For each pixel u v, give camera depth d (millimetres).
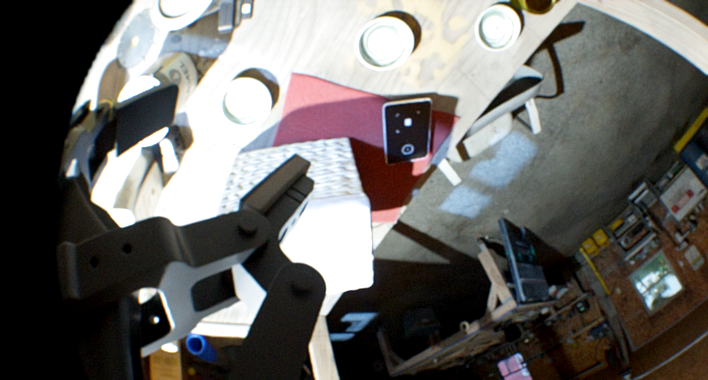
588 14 1249
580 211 3716
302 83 390
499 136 1419
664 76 1877
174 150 322
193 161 398
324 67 385
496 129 1375
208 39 250
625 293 4495
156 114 64
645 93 2042
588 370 4308
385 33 366
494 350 6134
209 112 347
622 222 4479
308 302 52
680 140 3164
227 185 378
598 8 328
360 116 488
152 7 90
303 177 87
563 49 1480
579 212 3731
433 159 647
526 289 2638
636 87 1942
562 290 3495
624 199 4103
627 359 3527
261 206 62
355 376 6131
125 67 166
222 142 404
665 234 3964
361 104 467
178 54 226
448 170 1254
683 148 3164
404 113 494
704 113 2672
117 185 310
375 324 4456
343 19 329
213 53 274
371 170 607
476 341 3473
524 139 2124
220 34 256
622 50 1546
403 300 3969
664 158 3466
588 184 3142
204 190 459
